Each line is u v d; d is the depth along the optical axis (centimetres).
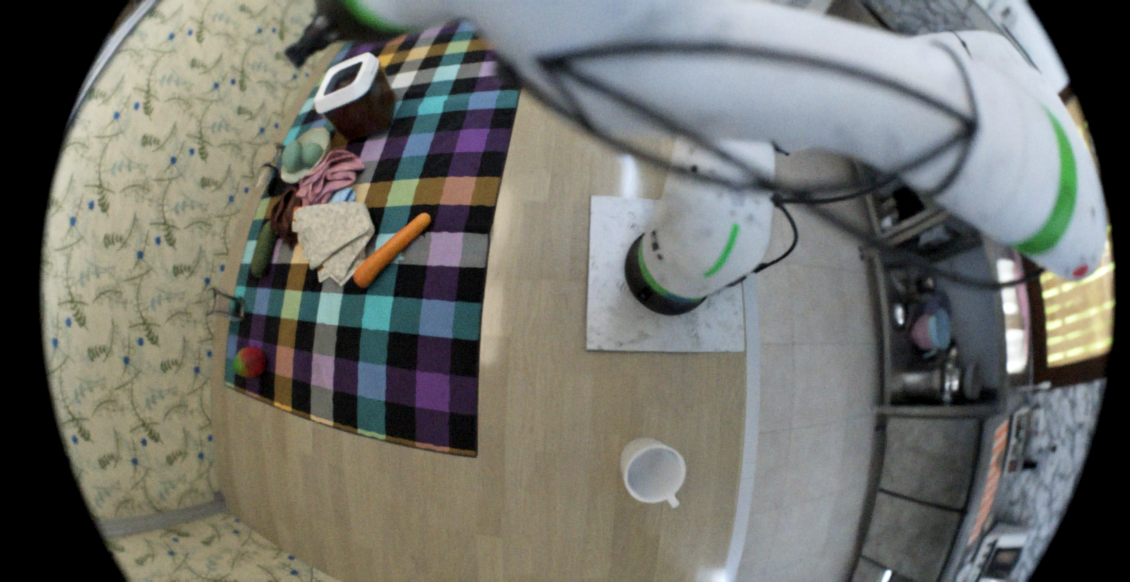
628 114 17.3
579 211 56.5
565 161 59.0
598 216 54.9
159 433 23.4
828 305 136.6
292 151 51.2
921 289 120.0
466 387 49.0
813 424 122.6
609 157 59.4
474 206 56.4
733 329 50.7
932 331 98.8
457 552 41.9
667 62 13.5
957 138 6.4
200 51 22.6
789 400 125.7
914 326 114.0
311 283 52.5
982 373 77.0
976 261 88.1
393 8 10.4
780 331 133.3
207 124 36.2
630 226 54.5
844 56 9.3
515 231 55.4
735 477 45.9
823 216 11.8
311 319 50.7
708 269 30.8
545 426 48.0
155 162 22.5
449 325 51.3
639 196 57.5
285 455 43.7
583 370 50.2
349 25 12.1
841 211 150.5
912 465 81.8
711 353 51.0
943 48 5.7
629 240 53.9
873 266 142.9
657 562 42.1
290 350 49.1
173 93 20.5
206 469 36.1
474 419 47.9
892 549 69.6
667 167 13.8
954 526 40.2
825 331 133.4
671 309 48.6
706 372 50.3
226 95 39.1
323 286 52.4
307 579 32.3
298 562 36.1
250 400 45.8
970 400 79.0
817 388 126.8
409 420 47.3
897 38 7.5
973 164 6.8
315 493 42.4
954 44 8.3
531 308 52.3
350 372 48.8
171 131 24.7
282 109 63.5
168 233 31.6
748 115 14.1
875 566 74.0
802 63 8.4
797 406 124.9
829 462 117.4
